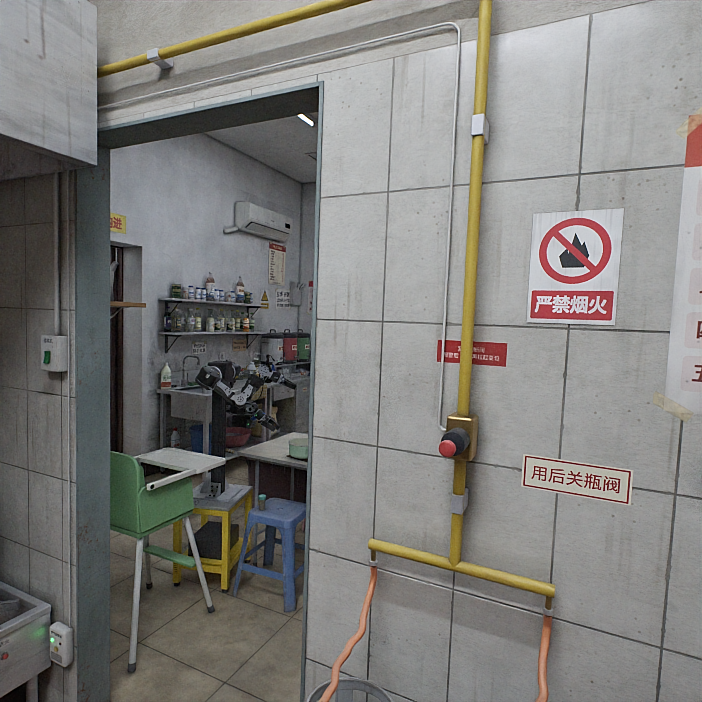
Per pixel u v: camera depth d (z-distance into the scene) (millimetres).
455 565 1030
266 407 5040
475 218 977
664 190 879
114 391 4444
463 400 1005
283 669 2063
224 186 5105
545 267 972
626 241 910
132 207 4107
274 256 5984
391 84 1099
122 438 4460
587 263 938
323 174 1188
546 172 965
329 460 1221
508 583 983
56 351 1619
